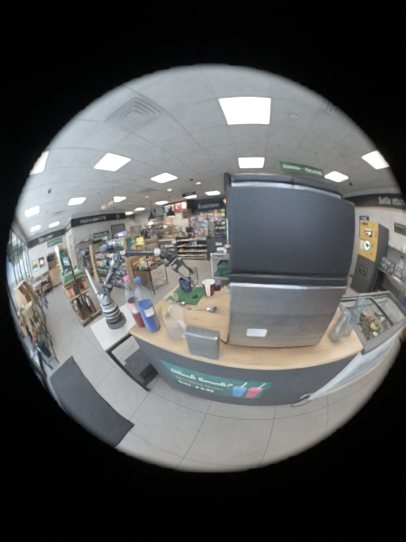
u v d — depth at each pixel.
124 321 0.774
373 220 1.183
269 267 0.325
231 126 1.013
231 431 0.395
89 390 0.434
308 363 0.312
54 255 2.926
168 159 1.927
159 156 1.721
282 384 0.400
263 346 0.425
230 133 1.196
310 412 0.319
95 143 0.572
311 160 1.427
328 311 0.303
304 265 0.292
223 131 1.152
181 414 0.576
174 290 1.000
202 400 0.743
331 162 1.115
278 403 0.537
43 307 1.323
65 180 0.821
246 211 0.295
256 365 0.377
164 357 0.547
